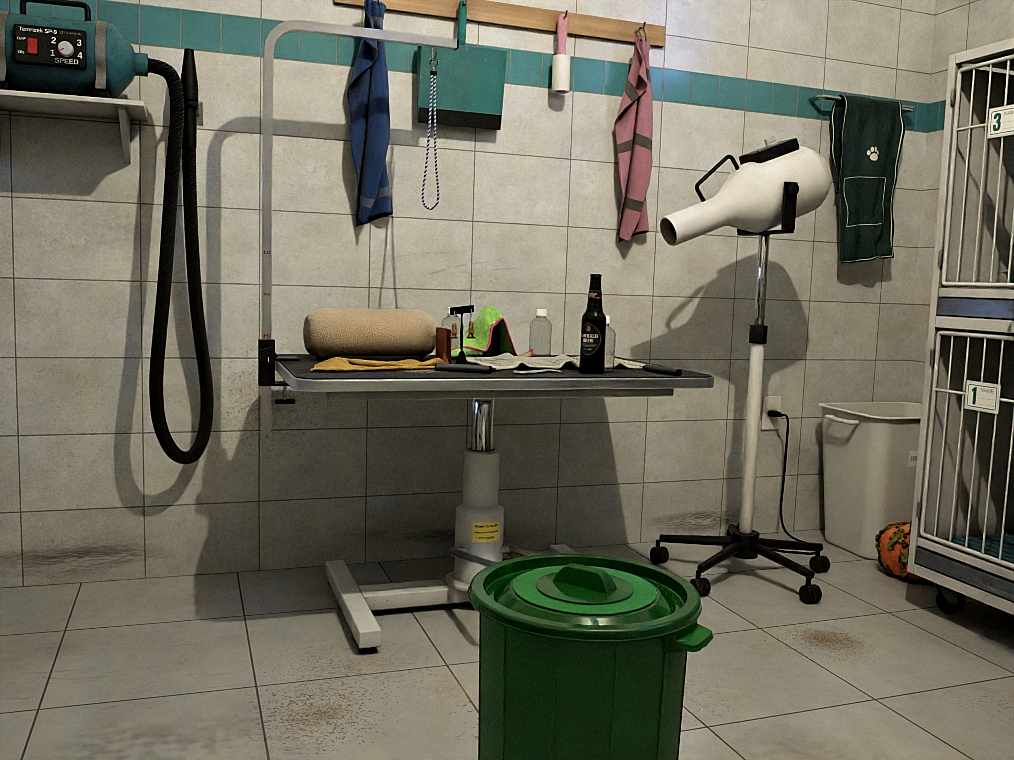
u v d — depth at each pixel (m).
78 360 2.293
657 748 1.167
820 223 3.001
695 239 2.849
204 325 2.320
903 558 2.551
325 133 2.432
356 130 2.396
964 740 1.662
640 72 2.592
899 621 2.272
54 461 2.302
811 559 2.667
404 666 1.919
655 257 2.809
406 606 2.214
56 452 2.301
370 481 2.589
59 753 1.516
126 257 2.303
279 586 2.390
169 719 1.650
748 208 2.401
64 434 2.302
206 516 2.446
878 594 2.475
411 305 2.568
